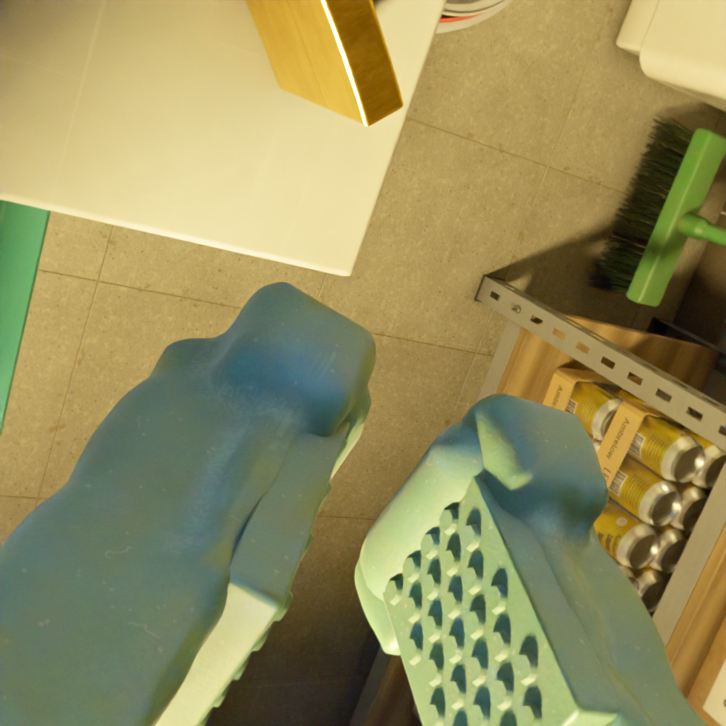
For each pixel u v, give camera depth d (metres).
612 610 0.106
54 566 0.073
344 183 0.324
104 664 0.070
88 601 0.072
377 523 0.123
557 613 0.098
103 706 0.067
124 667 0.070
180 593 0.077
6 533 1.273
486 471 0.111
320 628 1.605
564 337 1.322
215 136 0.297
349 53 0.245
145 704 0.070
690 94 1.363
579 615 0.100
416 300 1.438
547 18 1.356
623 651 0.102
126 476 0.086
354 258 0.337
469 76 1.333
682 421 1.145
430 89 1.313
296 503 0.091
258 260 1.291
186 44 0.282
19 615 0.069
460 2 0.967
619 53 1.438
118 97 0.279
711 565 1.091
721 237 1.423
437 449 0.115
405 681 1.556
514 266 1.501
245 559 0.082
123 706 0.068
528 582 0.100
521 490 0.107
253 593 0.080
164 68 0.282
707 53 1.219
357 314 1.399
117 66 0.276
